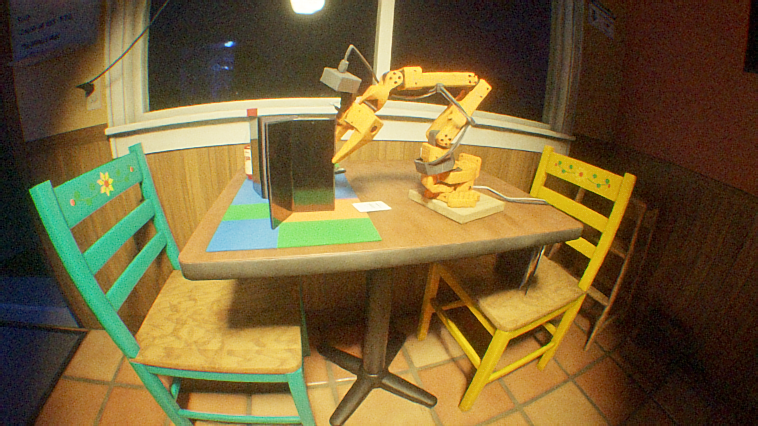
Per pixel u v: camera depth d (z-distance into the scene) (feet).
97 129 1.939
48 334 2.249
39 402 1.381
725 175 2.087
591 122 3.822
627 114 3.723
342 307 3.861
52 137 1.704
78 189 1.119
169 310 1.873
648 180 3.502
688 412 1.872
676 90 2.639
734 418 1.454
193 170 2.553
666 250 3.193
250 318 1.989
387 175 2.386
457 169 1.642
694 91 2.331
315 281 3.561
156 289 2.926
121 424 1.739
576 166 2.733
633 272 3.869
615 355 3.198
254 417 1.938
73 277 1.014
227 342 1.723
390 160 2.961
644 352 2.769
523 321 2.138
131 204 2.425
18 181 1.625
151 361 1.393
